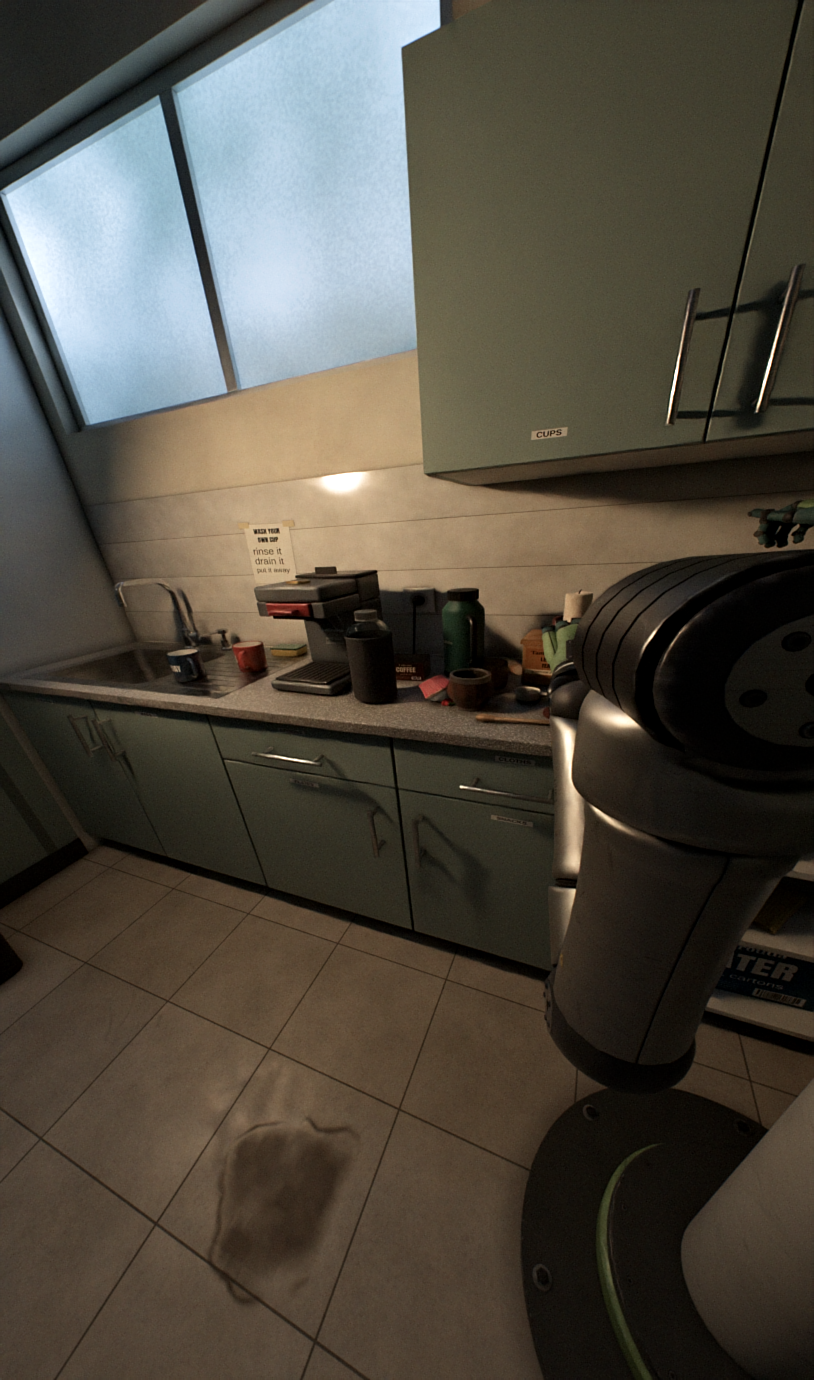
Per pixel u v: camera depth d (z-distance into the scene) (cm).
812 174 48.2
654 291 56.8
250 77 87.4
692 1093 83.9
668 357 59.3
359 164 87.8
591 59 49.8
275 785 107.4
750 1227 44.8
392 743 87.9
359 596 102.5
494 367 66.8
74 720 121.3
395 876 107.6
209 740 108.3
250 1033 102.7
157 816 138.2
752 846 17.4
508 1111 86.0
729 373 57.9
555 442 68.5
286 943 125.0
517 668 105.8
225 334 111.3
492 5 50.5
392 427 103.2
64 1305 67.1
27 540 137.9
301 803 107.1
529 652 95.2
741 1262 46.7
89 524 153.7
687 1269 58.1
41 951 127.5
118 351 125.7
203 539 138.3
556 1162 76.0
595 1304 62.0
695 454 74.0
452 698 85.8
